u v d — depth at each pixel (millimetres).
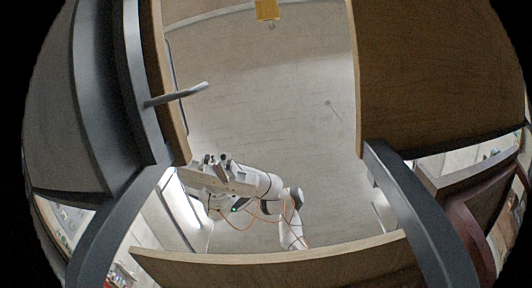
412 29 228
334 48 2106
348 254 298
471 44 218
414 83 265
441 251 116
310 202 3002
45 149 147
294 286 342
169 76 260
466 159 2127
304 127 2508
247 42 2081
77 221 1576
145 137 198
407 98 275
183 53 2099
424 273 128
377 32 236
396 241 293
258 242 3394
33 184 198
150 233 3313
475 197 337
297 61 2177
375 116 289
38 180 182
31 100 104
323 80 2266
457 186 364
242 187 504
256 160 2696
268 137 2561
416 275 315
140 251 325
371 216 3181
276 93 2332
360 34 239
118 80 178
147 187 211
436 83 262
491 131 295
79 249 93
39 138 139
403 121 292
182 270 327
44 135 137
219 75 2232
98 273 95
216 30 2007
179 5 1578
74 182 168
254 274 320
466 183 363
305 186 2874
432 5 202
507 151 358
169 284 367
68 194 187
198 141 2577
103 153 153
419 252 145
